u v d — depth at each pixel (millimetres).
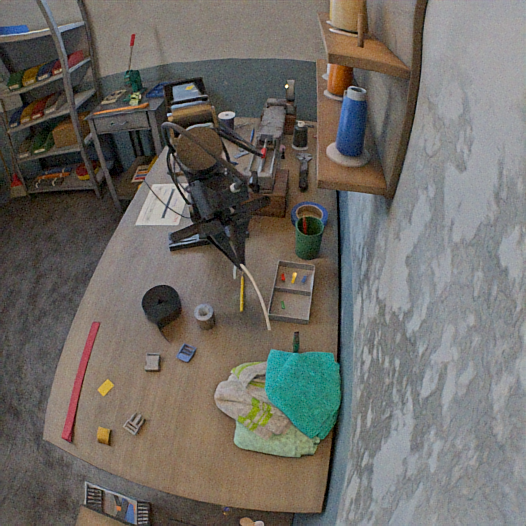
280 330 816
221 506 1140
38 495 1022
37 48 1526
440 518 138
